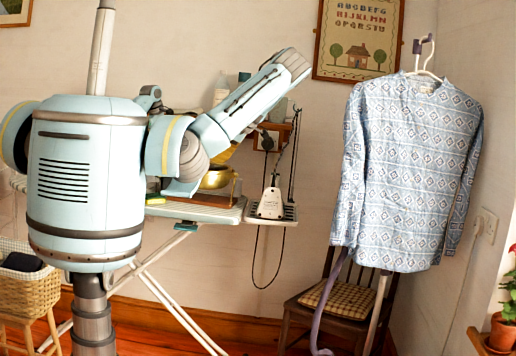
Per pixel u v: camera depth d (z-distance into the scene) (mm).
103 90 1193
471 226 1507
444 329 1591
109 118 1065
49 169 1049
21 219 2449
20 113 1193
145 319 2479
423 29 2116
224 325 2450
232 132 1239
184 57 2223
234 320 2442
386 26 2122
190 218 1782
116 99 1123
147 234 2404
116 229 1118
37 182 1068
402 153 1471
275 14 2156
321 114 2231
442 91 1417
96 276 1253
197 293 2448
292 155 2087
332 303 1932
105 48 1171
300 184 2300
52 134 1010
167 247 1940
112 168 1086
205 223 1891
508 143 1275
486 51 1477
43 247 1083
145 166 1154
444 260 1733
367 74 2173
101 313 1263
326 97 2214
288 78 1308
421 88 1441
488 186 1401
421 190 1487
